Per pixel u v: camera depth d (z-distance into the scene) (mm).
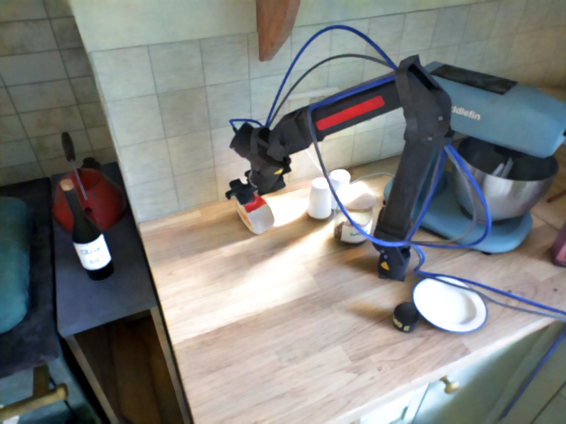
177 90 862
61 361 851
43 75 1105
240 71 896
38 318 851
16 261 897
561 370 1143
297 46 918
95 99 1193
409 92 600
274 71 930
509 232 934
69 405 942
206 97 897
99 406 1068
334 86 1018
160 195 992
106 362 1189
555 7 1185
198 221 1016
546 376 1194
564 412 1172
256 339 755
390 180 1105
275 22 774
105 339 1289
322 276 876
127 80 809
